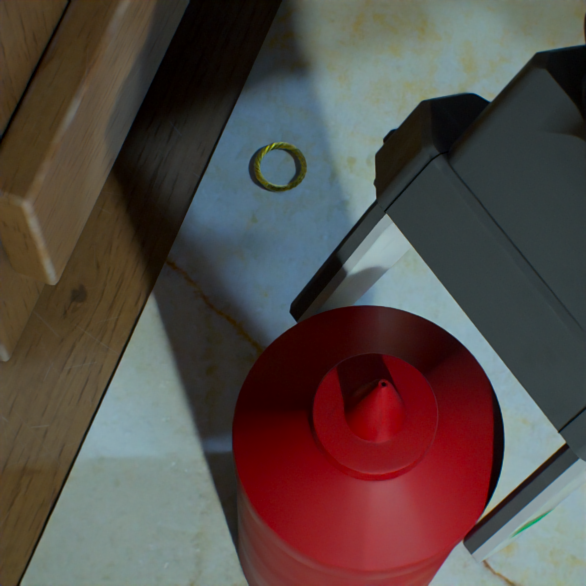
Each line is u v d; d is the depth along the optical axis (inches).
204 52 28.86
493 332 17.73
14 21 20.67
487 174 17.52
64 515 26.26
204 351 27.15
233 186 28.05
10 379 26.98
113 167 28.16
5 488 26.43
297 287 27.53
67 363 27.09
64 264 24.54
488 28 29.09
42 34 21.98
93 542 26.14
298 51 28.85
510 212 17.44
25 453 26.61
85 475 26.47
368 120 28.49
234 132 28.35
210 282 27.51
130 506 26.34
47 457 26.60
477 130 17.50
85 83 22.11
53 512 26.27
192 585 25.99
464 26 29.09
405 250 20.13
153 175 28.14
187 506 26.36
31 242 22.89
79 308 27.38
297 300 20.13
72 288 27.48
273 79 28.67
